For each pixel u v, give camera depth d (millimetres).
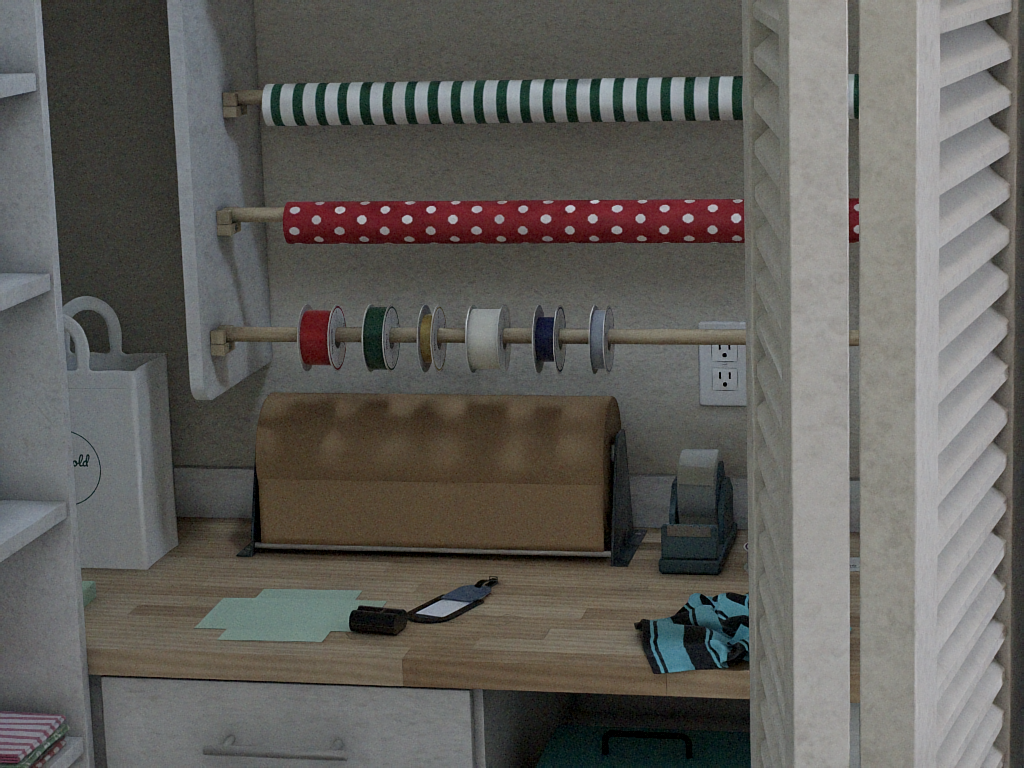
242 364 3119
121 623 2823
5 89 2502
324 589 2935
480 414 3030
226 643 2733
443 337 2941
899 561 1135
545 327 2901
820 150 1104
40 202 2610
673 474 3165
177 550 3135
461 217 2941
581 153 3107
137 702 2742
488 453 3009
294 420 3073
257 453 3072
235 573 3018
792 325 1121
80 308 3120
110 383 3009
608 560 3022
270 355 3238
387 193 3172
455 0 3100
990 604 1346
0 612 2723
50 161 2612
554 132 3109
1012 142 1335
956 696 1270
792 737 1165
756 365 1391
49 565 2698
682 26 3047
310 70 3158
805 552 1143
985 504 1343
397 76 3136
